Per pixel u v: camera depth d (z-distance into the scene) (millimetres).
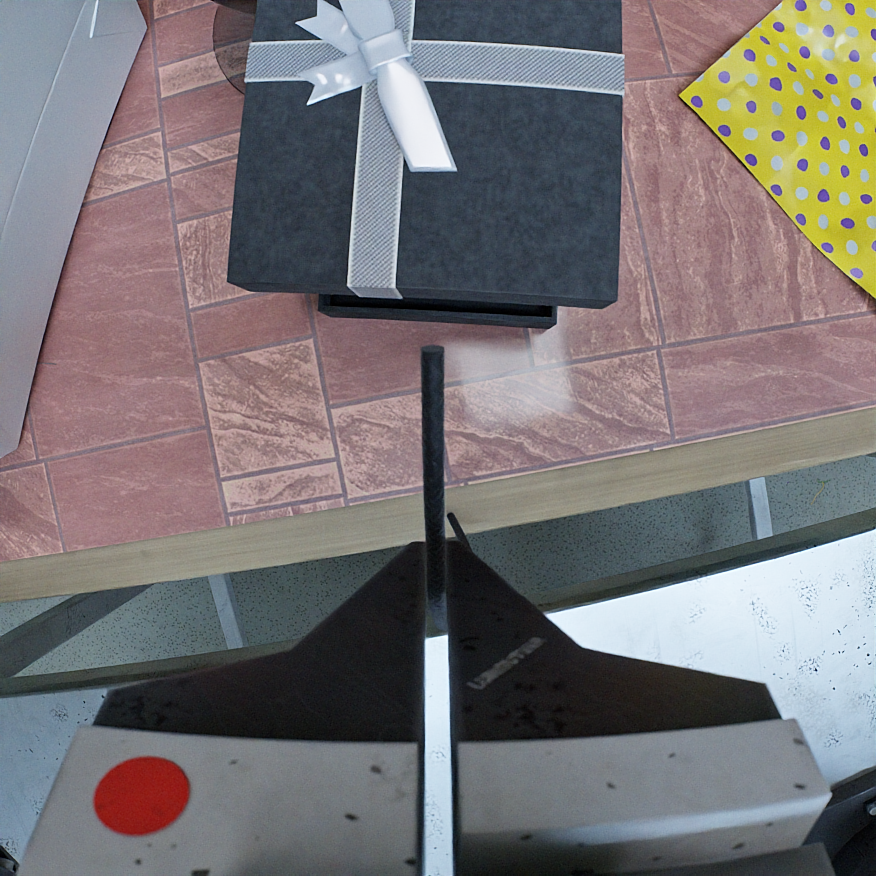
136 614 1246
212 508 301
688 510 1190
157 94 289
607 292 166
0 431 274
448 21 163
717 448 292
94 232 294
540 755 70
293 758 69
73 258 296
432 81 164
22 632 537
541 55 162
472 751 70
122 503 303
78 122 257
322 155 167
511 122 164
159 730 75
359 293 182
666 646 352
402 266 168
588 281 166
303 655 90
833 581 346
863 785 344
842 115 272
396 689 82
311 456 297
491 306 275
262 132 167
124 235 294
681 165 282
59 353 299
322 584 1226
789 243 282
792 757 67
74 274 296
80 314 297
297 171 167
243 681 83
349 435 296
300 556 303
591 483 295
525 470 294
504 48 162
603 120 163
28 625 561
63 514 304
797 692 351
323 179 167
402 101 161
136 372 298
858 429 288
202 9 285
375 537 300
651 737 71
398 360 293
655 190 283
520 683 83
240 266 169
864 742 351
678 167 282
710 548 1194
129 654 1253
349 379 294
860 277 274
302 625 1233
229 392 297
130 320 296
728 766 66
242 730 75
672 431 290
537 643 93
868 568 344
